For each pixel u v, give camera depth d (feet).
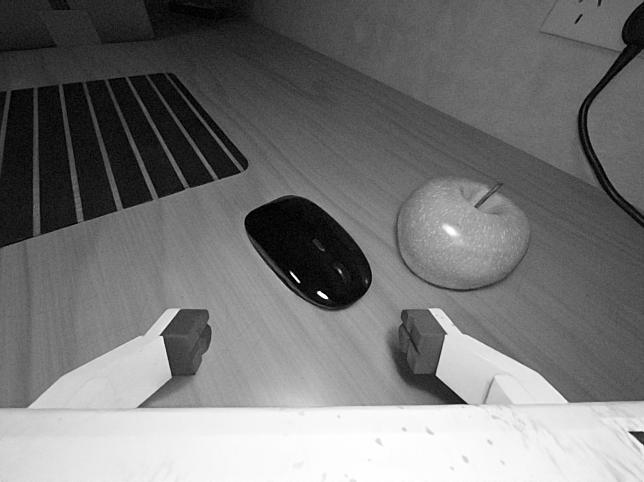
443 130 1.136
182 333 0.272
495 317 0.555
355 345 0.491
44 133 0.854
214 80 1.291
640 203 0.879
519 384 0.212
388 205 0.769
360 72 1.567
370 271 0.548
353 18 1.476
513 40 0.968
